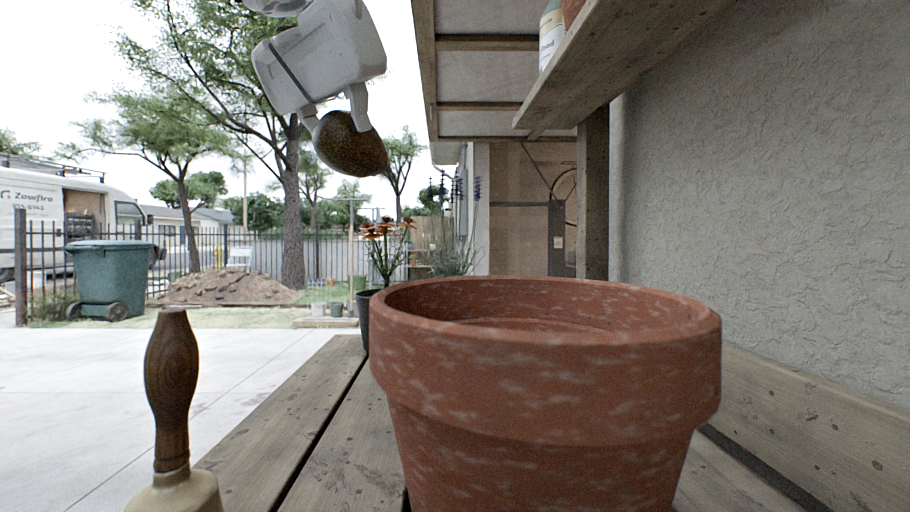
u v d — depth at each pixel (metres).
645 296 0.222
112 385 2.424
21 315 3.948
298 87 0.380
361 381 0.474
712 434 0.441
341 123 0.379
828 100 0.310
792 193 0.341
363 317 0.585
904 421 0.211
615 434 0.115
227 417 1.999
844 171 0.297
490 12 1.537
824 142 0.313
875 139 0.276
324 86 0.357
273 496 0.265
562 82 0.486
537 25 1.631
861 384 0.285
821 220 0.315
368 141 0.393
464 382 0.125
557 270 3.574
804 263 0.330
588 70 0.451
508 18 1.579
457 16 1.566
